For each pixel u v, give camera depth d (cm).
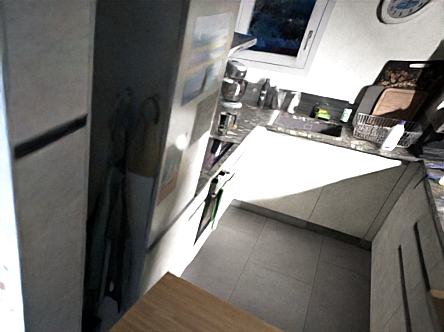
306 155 315.0
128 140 149.7
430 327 171.7
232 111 345.0
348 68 319.9
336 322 256.9
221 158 256.3
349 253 323.0
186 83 137.2
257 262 306.1
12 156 95.1
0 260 120.1
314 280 291.7
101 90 145.9
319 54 326.1
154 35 125.3
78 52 103.4
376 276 267.6
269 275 293.6
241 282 285.1
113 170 148.2
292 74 343.5
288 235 340.6
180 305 146.5
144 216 163.5
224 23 150.4
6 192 101.7
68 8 93.7
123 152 153.7
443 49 291.3
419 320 182.3
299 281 289.8
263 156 334.4
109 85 143.0
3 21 78.3
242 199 365.7
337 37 314.4
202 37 134.5
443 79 295.3
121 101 143.4
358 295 280.3
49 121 103.0
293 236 339.7
